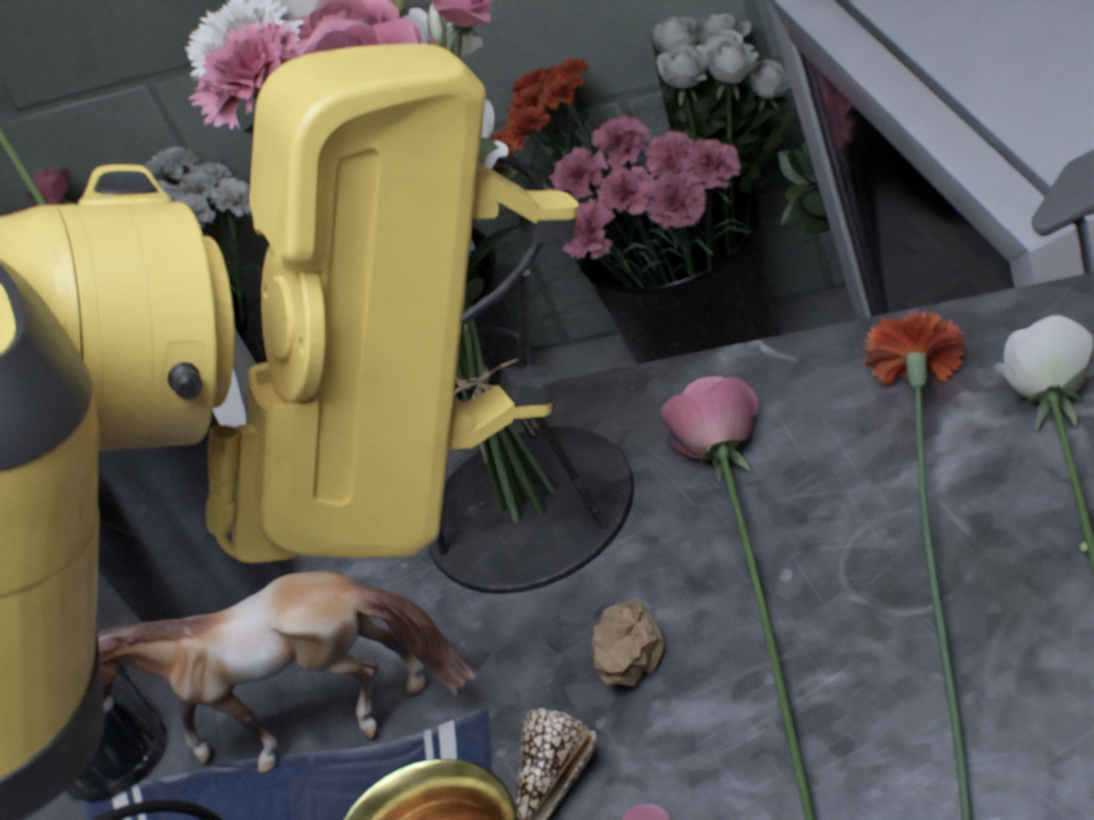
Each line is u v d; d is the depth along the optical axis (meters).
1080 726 1.067
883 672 1.135
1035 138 1.506
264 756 1.224
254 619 1.153
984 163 1.504
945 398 1.276
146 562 1.239
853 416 1.291
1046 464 1.208
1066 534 1.164
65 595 0.595
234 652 1.156
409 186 0.691
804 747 1.115
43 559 0.578
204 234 2.535
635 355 2.564
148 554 1.234
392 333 0.716
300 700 1.267
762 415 1.319
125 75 2.564
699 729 1.148
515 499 1.324
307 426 0.720
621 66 2.517
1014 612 1.136
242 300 2.681
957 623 1.143
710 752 1.134
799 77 1.806
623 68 2.519
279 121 0.673
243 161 2.656
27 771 0.614
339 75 0.672
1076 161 1.456
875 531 1.214
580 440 1.348
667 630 1.210
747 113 2.449
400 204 0.693
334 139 0.667
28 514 0.565
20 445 0.555
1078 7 1.607
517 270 1.112
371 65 0.680
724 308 2.449
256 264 2.787
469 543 1.310
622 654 1.171
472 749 1.190
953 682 1.100
